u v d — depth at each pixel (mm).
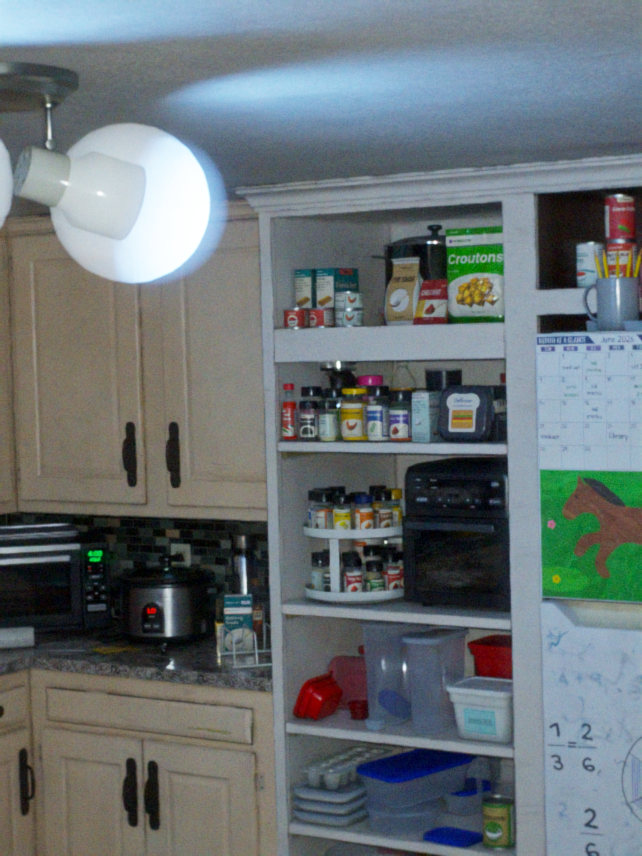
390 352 4155
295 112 2912
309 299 4385
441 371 4271
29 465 5159
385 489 4369
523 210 3953
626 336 3554
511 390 3995
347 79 2550
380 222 4774
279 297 4366
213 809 4509
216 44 2213
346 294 4247
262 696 4431
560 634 3672
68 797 4767
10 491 5167
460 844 4138
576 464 3628
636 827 3608
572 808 3682
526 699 4022
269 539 4368
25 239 5116
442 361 4778
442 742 4144
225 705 4478
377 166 3900
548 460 3661
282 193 4257
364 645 4347
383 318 4703
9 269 5181
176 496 4884
